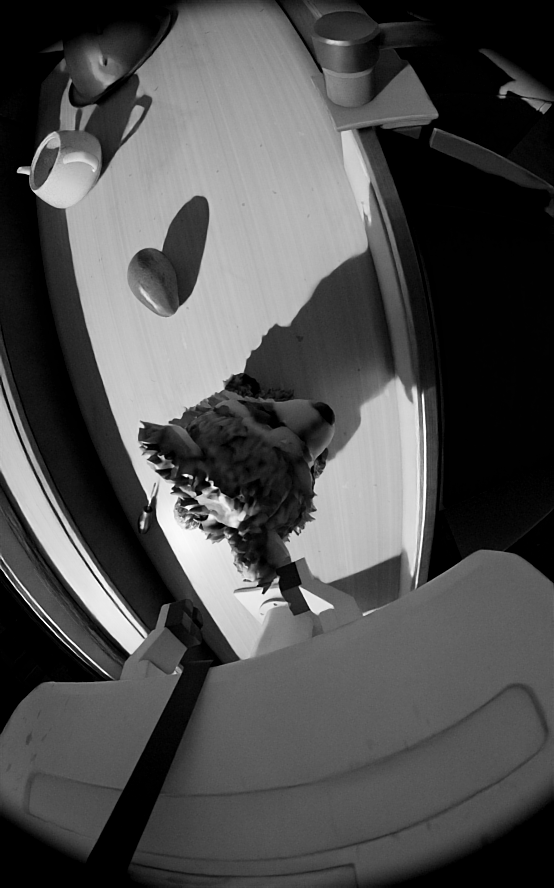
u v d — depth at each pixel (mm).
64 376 396
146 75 140
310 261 231
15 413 313
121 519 494
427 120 76
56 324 363
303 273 238
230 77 139
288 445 142
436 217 187
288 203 210
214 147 193
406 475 250
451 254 201
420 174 137
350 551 358
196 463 124
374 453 292
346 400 279
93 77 121
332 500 334
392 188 107
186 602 109
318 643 62
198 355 310
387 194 110
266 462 131
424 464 172
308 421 154
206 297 277
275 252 237
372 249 191
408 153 115
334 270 229
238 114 167
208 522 151
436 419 157
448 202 180
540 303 219
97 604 515
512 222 183
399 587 340
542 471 290
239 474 127
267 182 203
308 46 98
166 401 351
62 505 372
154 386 348
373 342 246
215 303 278
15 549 462
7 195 217
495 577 53
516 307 221
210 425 141
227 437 133
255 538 129
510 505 264
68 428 402
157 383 344
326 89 74
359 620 64
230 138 185
